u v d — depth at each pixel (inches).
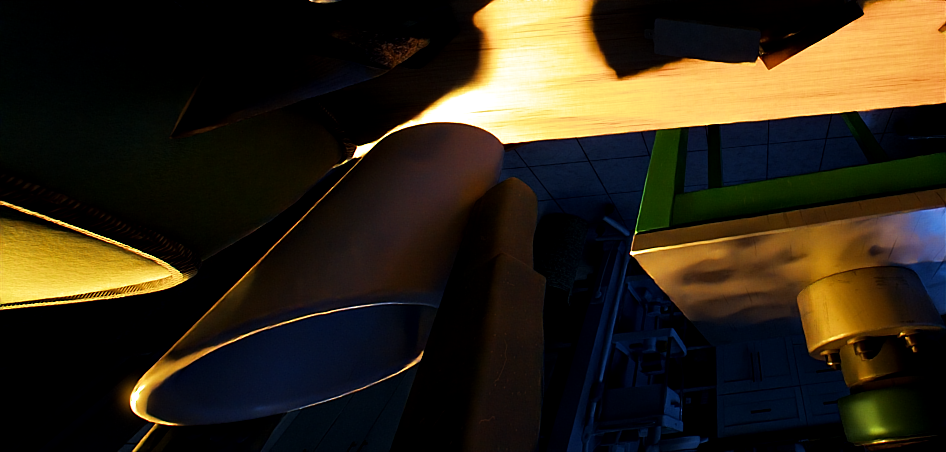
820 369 85.70
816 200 9.26
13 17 2.86
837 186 9.55
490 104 5.80
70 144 3.09
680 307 11.99
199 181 3.84
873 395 8.76
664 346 65.14
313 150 4.97
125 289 4.06
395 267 2.57
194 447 2.22
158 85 3.56
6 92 2.82
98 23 3.25
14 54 2.85
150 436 2.21
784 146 56.75
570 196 61.36
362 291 2.34
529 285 2.68
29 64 2.91
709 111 6.37
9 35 2.84
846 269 10.82
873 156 24.07
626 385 71.08
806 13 5.12
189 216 3.80
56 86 3.02
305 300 2.18
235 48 3.20
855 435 8.69
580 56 5.30
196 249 3.93
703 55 4.87
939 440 8.11
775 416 78.58
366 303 2.33
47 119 2.99
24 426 87.87
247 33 3.31
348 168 50.86
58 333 25.40
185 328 31.06
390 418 79.49
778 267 10.21
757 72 5.83
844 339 9.79
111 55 3.30
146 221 3.52
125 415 55.75
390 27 4.71
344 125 5.40
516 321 2.32
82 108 3.14
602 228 68.90
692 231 9.00
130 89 3.39
